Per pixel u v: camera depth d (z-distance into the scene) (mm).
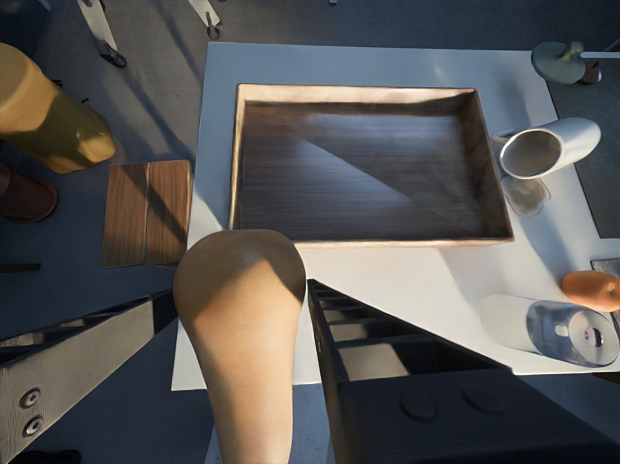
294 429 906
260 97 387
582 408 989
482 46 1486
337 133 399
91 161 1115
